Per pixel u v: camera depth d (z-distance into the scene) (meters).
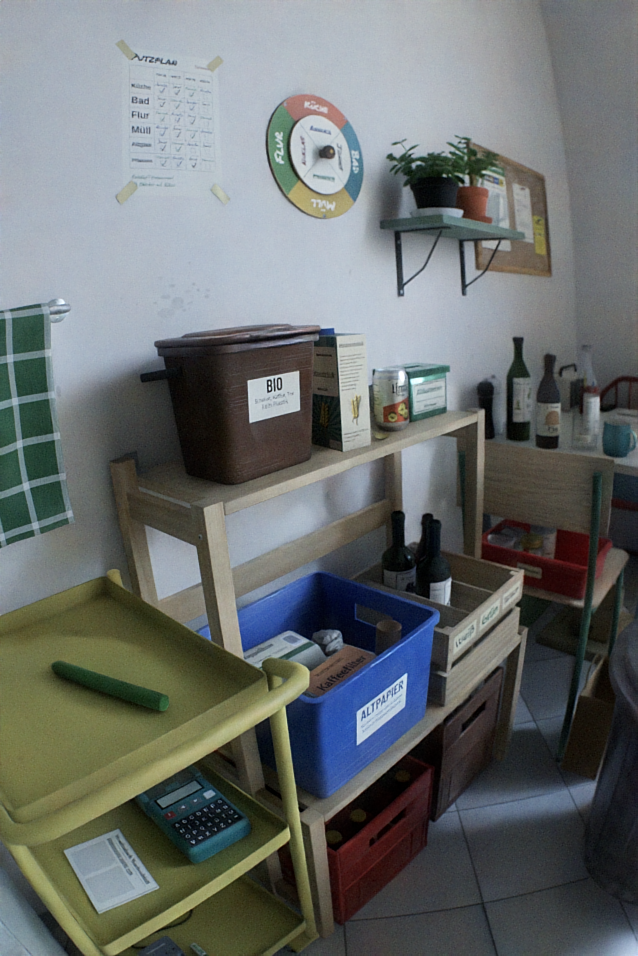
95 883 0.646
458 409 1.703
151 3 0.759
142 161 0.853
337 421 0.975
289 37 0.999
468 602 1.232
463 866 1.104
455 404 1.686
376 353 1.385
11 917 0.378
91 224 0.820
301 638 1.044
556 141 2.050
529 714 1.597
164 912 0.586
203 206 0.964
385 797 1.212
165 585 1.057
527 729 1.535
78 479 0.896
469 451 1.273
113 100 0.780
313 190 1.131
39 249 0.767
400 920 0.979
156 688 0.681
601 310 2.260
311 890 0.892
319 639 1.104
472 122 1.552
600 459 1.182
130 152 0.832
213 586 0.787
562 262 2.182
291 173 1.084
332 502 1.359
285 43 0.996
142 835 0.749
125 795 0.444
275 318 1.139
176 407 0.871
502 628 1.212
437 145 1.436
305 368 0.889
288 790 0.727
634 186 1.961
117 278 0.877
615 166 1.985
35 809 0.449
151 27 0.778
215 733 0.519
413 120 1.343
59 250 0.792
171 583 1.066
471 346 1.707
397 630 0.999
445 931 0.934
